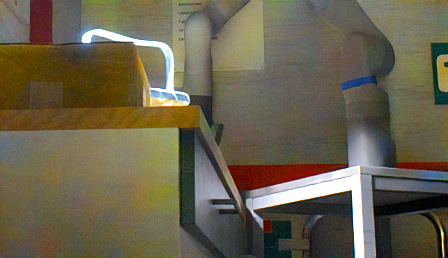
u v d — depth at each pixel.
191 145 1.599
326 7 2.700
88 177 1.604
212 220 1.860
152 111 1.617
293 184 2.455
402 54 3.779
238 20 3.887
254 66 3.835
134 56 1.713
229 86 3.831
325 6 2.701
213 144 1.832
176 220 1.570
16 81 1.710
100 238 1.578
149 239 1.569
